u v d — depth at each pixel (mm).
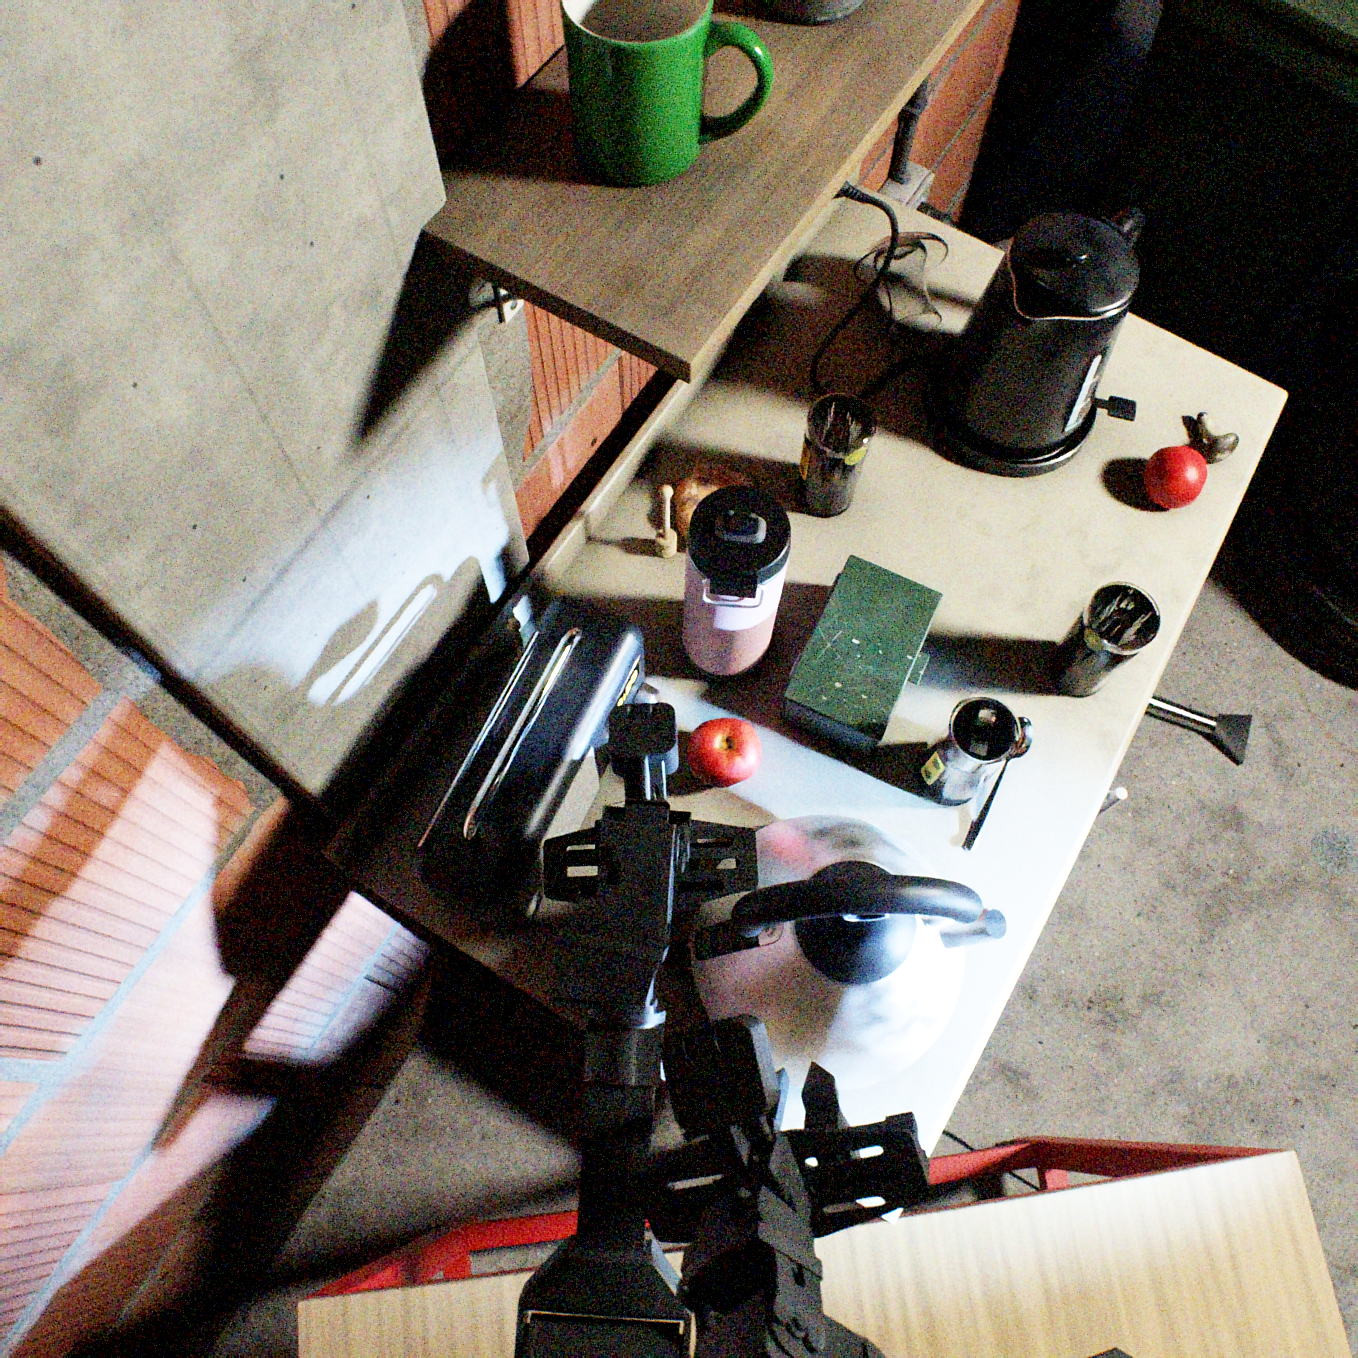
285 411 582
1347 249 2417
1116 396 1105
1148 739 1953
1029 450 1086
